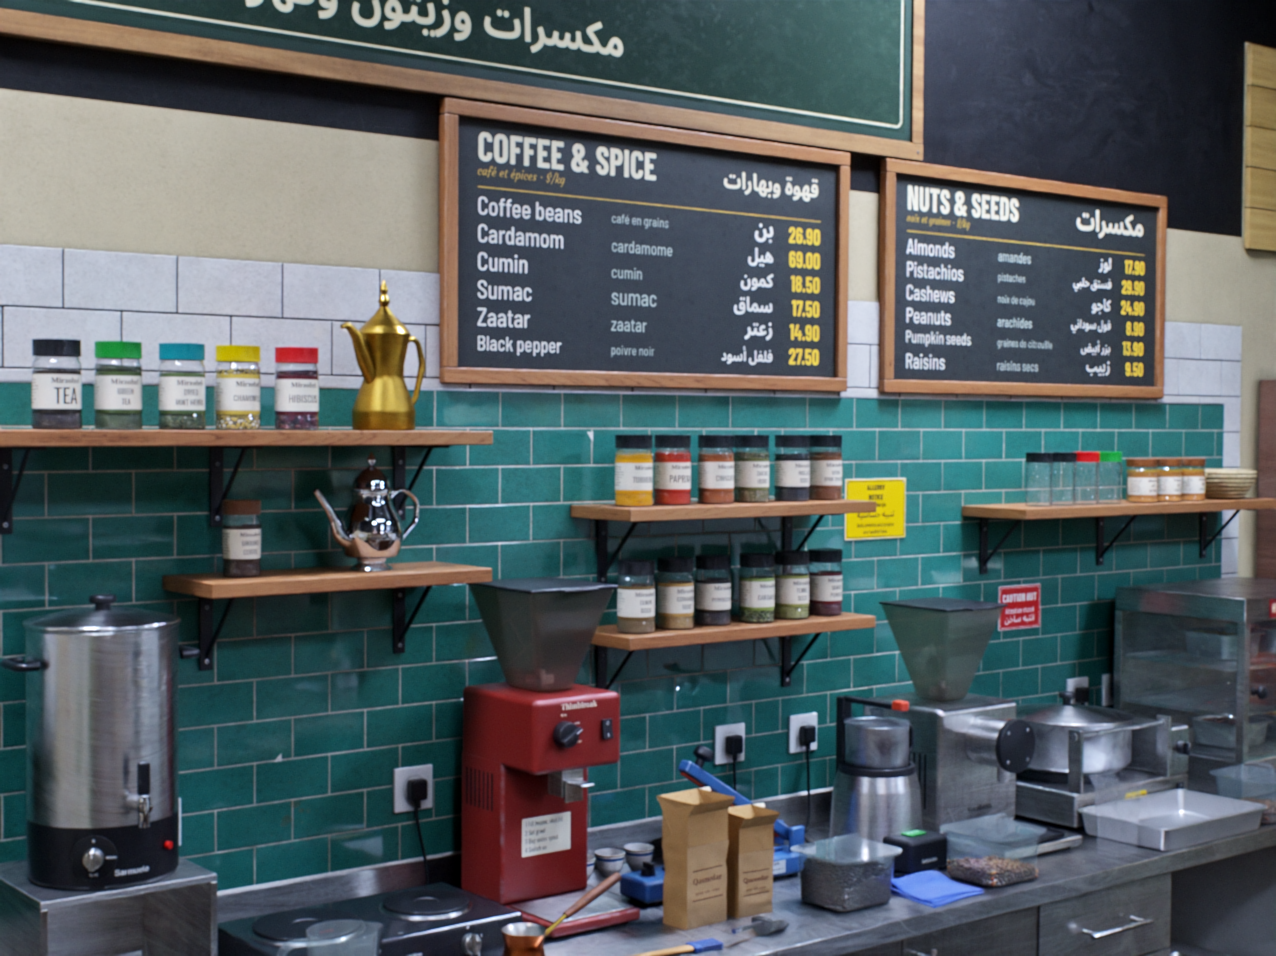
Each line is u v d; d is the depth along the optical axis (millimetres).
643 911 3349
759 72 3876
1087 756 4111
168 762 2748
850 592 4109
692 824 3230
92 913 2928
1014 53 4424
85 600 2987
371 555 3153
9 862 2845
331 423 3264
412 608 3382
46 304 2934
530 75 3503
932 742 3861
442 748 3433
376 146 3316
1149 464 4530
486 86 3432
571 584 3301
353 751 3312
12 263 2897
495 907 3095
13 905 2700
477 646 3476
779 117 3917
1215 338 4974
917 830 3683
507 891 3272
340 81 3251
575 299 3591
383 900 3136
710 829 3261
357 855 3323
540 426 3555
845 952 3218
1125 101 4705
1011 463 4448
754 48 3865
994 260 4377
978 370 4352
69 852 2670
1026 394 4449
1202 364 4940
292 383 3039
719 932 3214
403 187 3354
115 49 2982
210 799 3137
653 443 3735
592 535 3643
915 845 3605
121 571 3024
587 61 3588
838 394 4073
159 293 3054
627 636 3479
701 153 3786
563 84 3554
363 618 3317
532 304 3526
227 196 3134
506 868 3269
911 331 4201
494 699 3273
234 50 3106
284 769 3225
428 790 3405
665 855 3266
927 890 3486
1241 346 5054
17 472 2910
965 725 3891
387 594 3348
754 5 3862
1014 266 4424
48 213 2938
